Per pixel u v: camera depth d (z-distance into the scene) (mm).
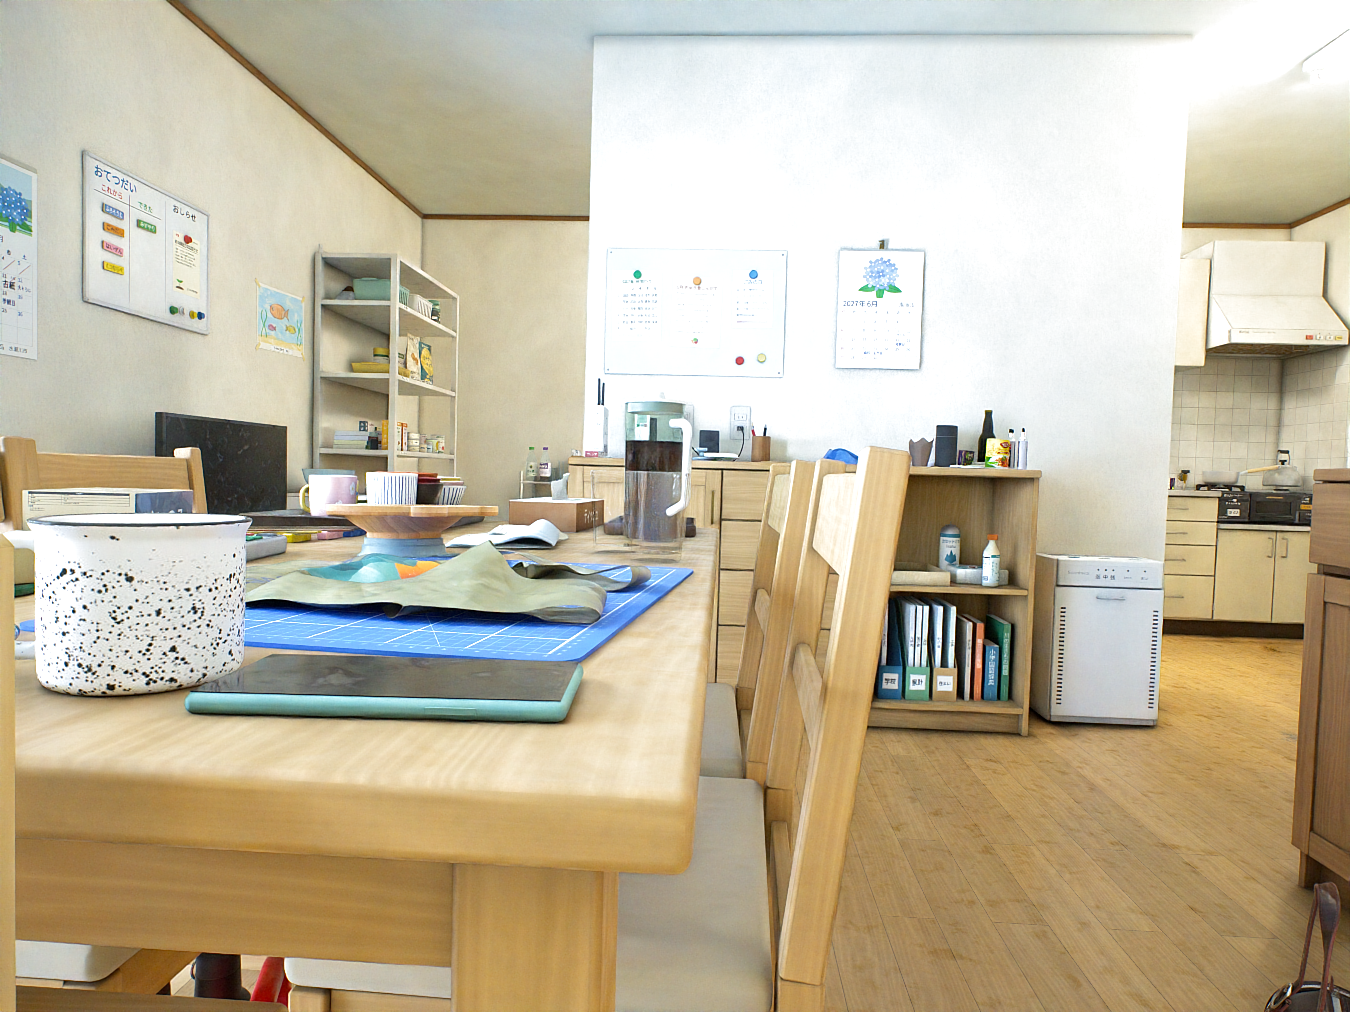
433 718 346
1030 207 3160
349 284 4543
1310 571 4770
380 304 4139
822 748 640
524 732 334
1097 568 2933
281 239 3842
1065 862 1879
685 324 3246
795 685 1047
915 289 3186
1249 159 4247
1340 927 1631
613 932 355
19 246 2425
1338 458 4780
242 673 377
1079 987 1411
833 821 642
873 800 2211
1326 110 3681
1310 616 1763
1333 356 4845
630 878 806
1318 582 1743
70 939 347
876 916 1622
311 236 4116
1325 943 982
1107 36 3120
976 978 1428
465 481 5627
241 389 3563
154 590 368
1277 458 4962
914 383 3211
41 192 2500
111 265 2770
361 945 340
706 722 1325
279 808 282
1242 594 4797
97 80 2706
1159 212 3134
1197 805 2242
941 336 3198
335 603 553
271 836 283
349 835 281
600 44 3232
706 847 878
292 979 684
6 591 242
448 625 543
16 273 2417
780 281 3220
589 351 3280
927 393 3209
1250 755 2681
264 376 3737
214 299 3356
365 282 4198
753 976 657
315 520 1299
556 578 771
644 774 291
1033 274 3169
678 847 275
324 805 281
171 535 371
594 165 3251
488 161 4579
